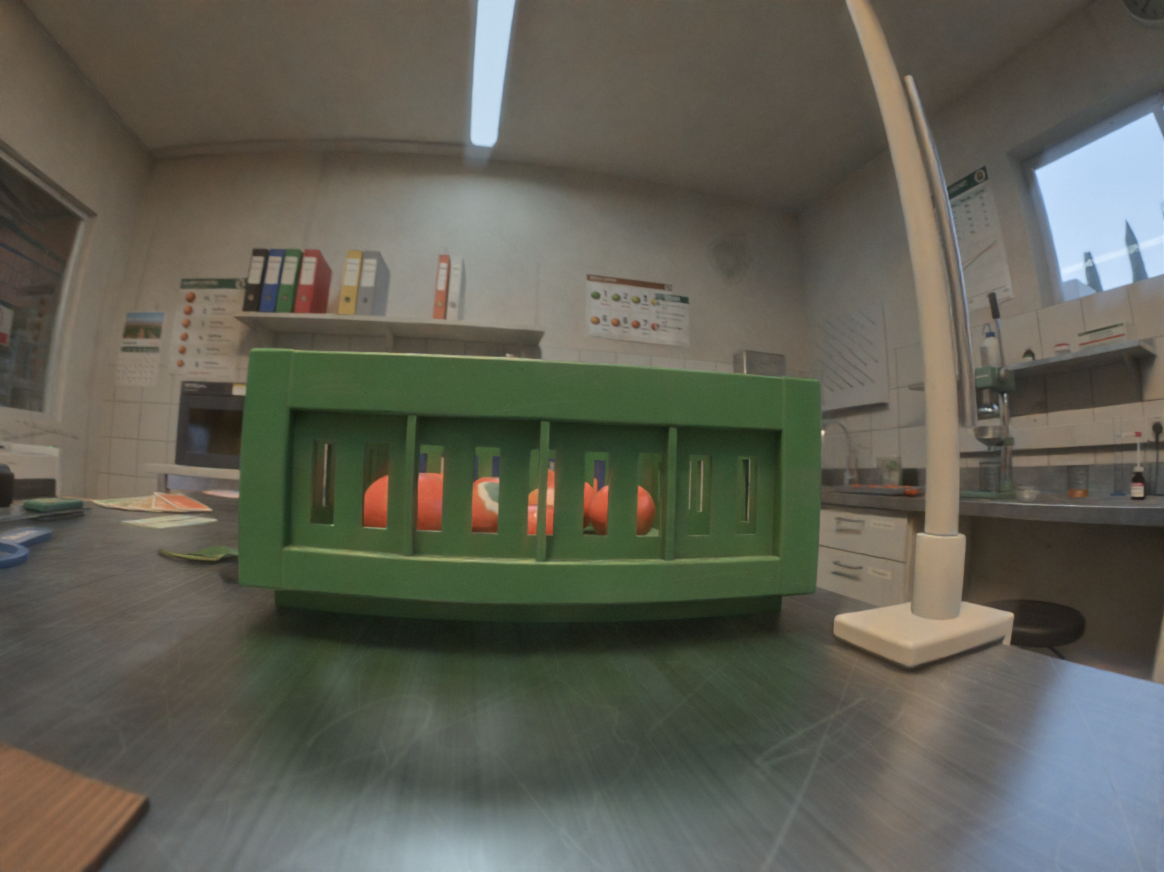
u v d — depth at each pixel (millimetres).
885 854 67
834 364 2638
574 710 144
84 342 1845
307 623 201
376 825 81
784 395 248
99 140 1630
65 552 230
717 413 243
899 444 2143
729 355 2783
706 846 79
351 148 2402
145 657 132
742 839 80
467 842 80
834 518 1718
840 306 2601
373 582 215
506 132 2338
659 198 2778
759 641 206
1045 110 1195
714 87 1916
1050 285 1412
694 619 244
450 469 232
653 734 128
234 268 2261
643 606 244
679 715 140
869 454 2348
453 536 229
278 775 91
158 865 50
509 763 112
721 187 2770
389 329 2268
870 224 2322
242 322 2088
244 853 62
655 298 2711
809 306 2893
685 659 188
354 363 221
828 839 76
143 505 465
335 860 68
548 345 2573
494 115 2078
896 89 204
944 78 1534
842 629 196
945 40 1327
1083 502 853
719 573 236
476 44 1637
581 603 227
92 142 1582
